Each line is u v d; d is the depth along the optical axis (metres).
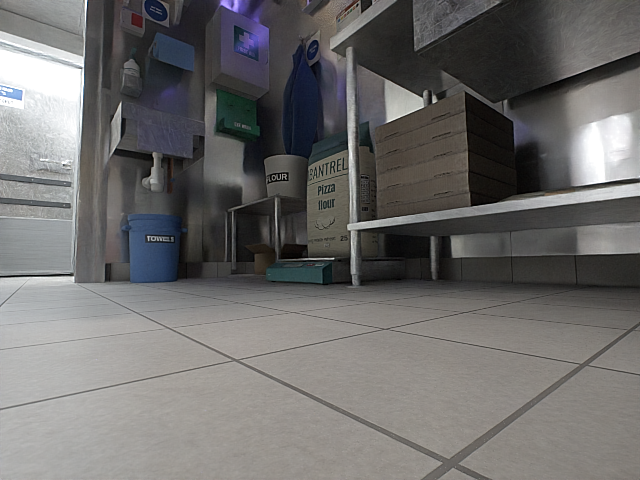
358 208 1.171
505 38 0.918
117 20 1.919
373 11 1.072
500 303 0.656
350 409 0.191
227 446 0.154
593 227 1.098
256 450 0.150
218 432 0.167
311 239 1.675
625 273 1.031
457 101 0.978
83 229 1.750
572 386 0.221
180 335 0.399
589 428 0.165
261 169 2.456
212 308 0.643
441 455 0.144
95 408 0.197
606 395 0.205
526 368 0.259
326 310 0.593
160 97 2.040
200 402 0.203
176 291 1.076
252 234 2.373
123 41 1.931
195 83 2.185
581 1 0.791
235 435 0.164
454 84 1.481
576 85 1.149
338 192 1.538
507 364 0.269
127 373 0.260
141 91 1.891
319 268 1.295
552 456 0.142
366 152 1.506
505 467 0.135
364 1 1.951
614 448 0.148
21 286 1.489
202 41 2.235
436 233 1.336
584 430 0.164
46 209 2.988
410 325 0.441
